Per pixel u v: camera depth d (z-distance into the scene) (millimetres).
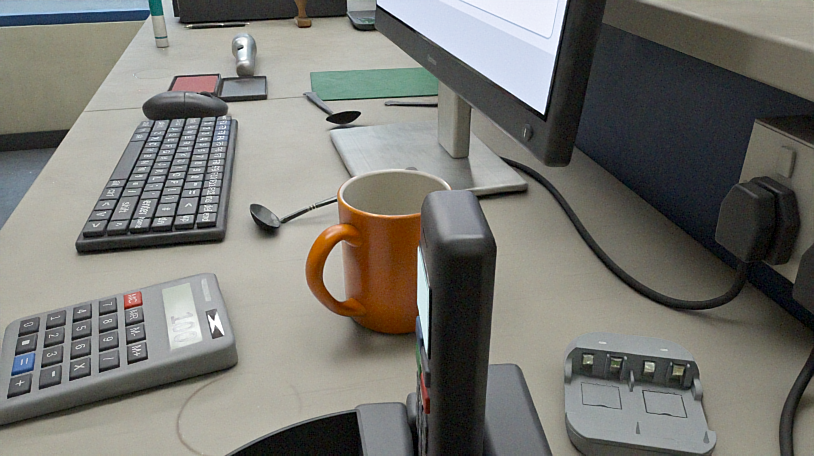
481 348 245
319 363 433
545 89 460
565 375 399
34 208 643
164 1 1792
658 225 604
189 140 760
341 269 538
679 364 392
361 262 436
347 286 462
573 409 381
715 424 382
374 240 422
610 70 695
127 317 448
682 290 508
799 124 431
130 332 433
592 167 728
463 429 263
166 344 423
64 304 495
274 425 383
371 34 1382
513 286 514
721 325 467
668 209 619
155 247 573
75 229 604
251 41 1149
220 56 1211
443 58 658
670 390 395
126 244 564
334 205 646
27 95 3186
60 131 3285
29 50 3098
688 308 477
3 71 3115
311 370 426
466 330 240
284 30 1425
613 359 397
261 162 747
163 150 730
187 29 1441
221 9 1496
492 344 449
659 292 505
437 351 245
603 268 537
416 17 733
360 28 1411
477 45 572
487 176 675
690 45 470
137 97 979
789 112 464
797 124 431
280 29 1435
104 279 527
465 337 241
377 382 416
